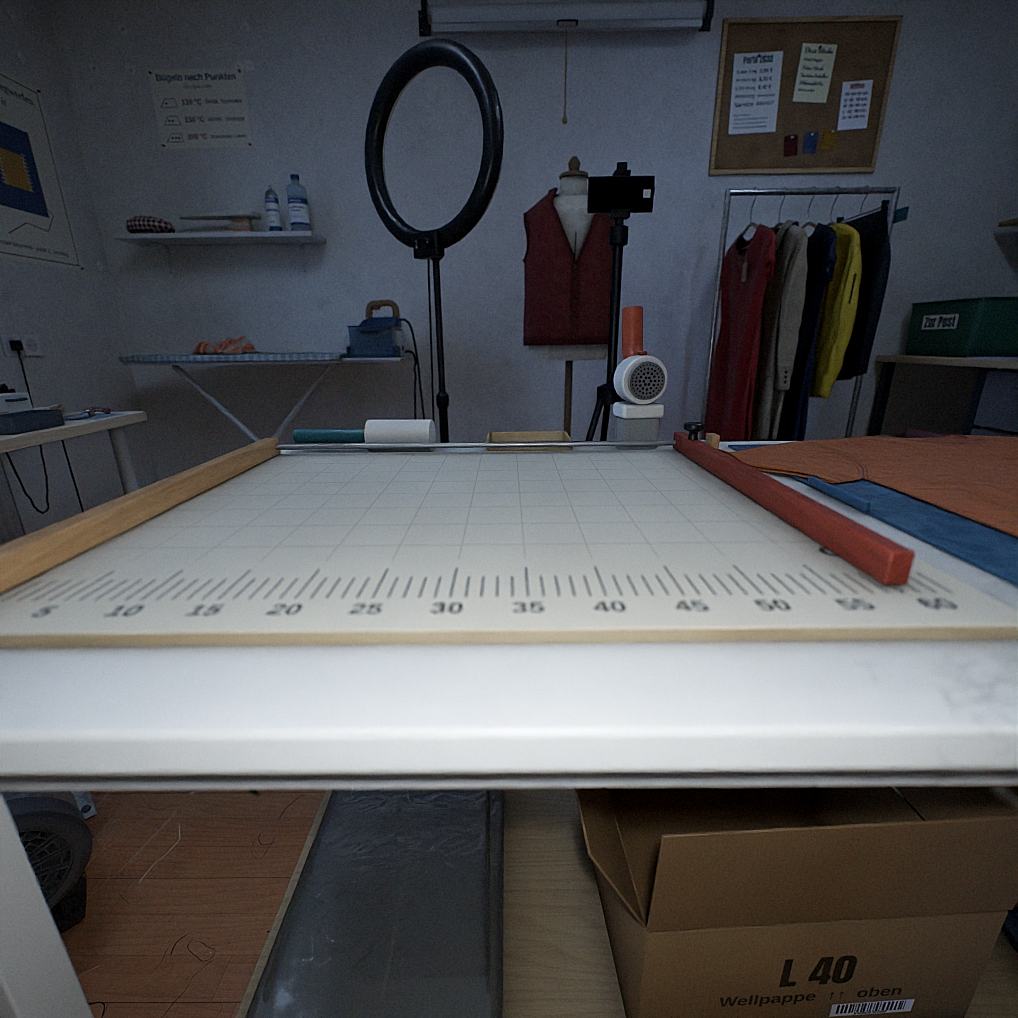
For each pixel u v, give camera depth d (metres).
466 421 2.778
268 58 2.280
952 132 2.355
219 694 0.259
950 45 2.254
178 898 0.934
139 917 0.904
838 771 0.289
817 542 0.414
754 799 0.888
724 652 0.288
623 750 0.235
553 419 2.773
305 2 2.218
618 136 2.366
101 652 0.296
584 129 2.358
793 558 0.385
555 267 1.970
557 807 0.930
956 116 2.336
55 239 2.248
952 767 0.238
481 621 0.304
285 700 0.254
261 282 2.567
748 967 0.571
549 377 2.704
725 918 0.541
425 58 1.287
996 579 0.370
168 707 0.250
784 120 2.334
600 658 0.284
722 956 0.564
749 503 0.513
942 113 2.333
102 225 2.490
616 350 1.278
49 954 0.367
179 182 2.432
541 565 0.378
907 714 0.239
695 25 2.152
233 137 2.373
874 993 0.597
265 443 0.725
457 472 0.648
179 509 0.517
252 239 2.388
